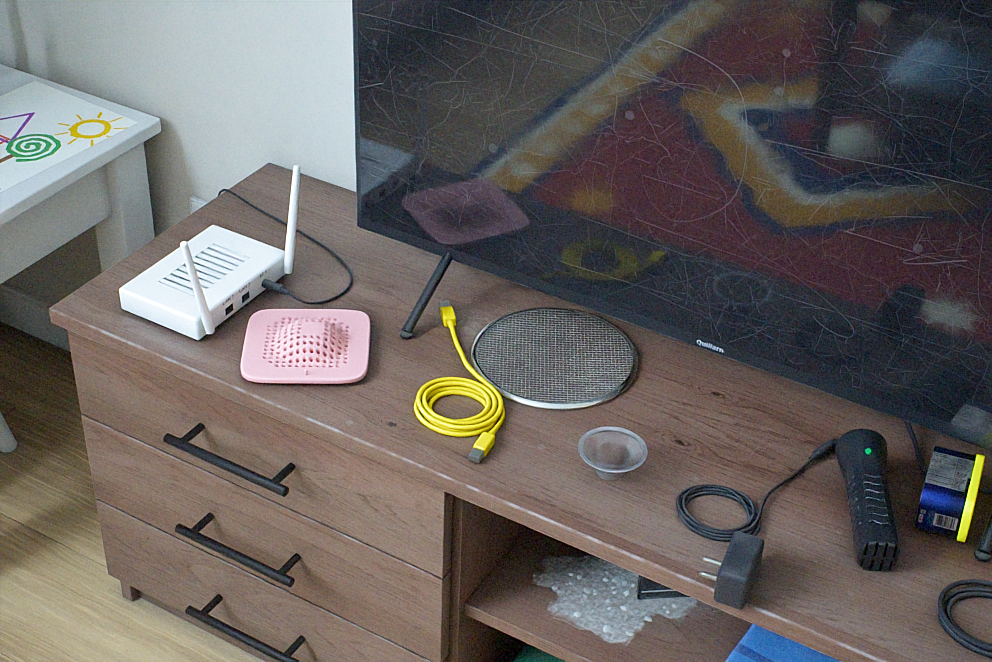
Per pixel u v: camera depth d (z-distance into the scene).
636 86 1.424
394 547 1.573
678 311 1.537
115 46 2.009
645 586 1.614
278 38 1.845
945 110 1.273
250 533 1.702
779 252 1.435
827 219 1.388
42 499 2.127
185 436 1.621
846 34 1.285
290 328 1.601
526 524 1.425
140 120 2.001
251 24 1.857
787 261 1.435
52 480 2.161
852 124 1.326
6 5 2.084
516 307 1.698
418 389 1.565
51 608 1.954
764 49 1.334
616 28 1.403
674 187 1.461
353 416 1.524
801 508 1.432
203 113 1.985
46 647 1.898
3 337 2.447
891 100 1.294
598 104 1.458
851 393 1.476
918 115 1.288
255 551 1.716
